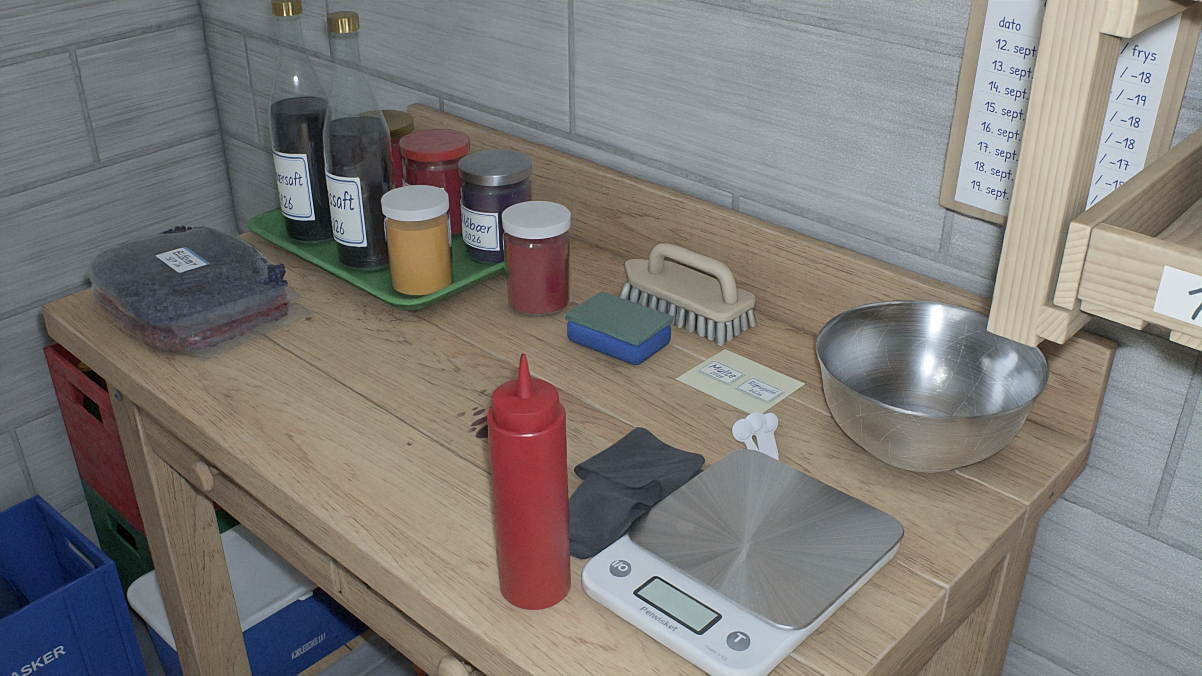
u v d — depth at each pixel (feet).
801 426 3.496
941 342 3.572
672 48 4.045
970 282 3.561
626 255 4.506
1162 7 1.827
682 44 4.007
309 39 5.625
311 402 3.624
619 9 4.149
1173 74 2.730
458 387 3.698
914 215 3.613
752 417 3.496
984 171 3.177
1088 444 3.421
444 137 4.600
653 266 4.125
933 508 3.144
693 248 4.239
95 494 6.474
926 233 3.606
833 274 3.833
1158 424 3.296
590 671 2.632
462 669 3.027
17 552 6.431
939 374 3.582
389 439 3.445
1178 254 1.836
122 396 4.315
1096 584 3.643
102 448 6.043
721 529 2.951
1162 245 1.859
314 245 4.615
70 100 5.910
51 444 6.503
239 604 5.719
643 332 3.778
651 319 3.855
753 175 4.006
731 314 3.890
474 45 4.780
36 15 5.633
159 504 4.511
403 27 5.068
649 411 3.572
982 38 3.036
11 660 5.645
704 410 3.575
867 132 3.619
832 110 3.679
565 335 3.989
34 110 5.789
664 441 3.435
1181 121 2.940
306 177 4.451
